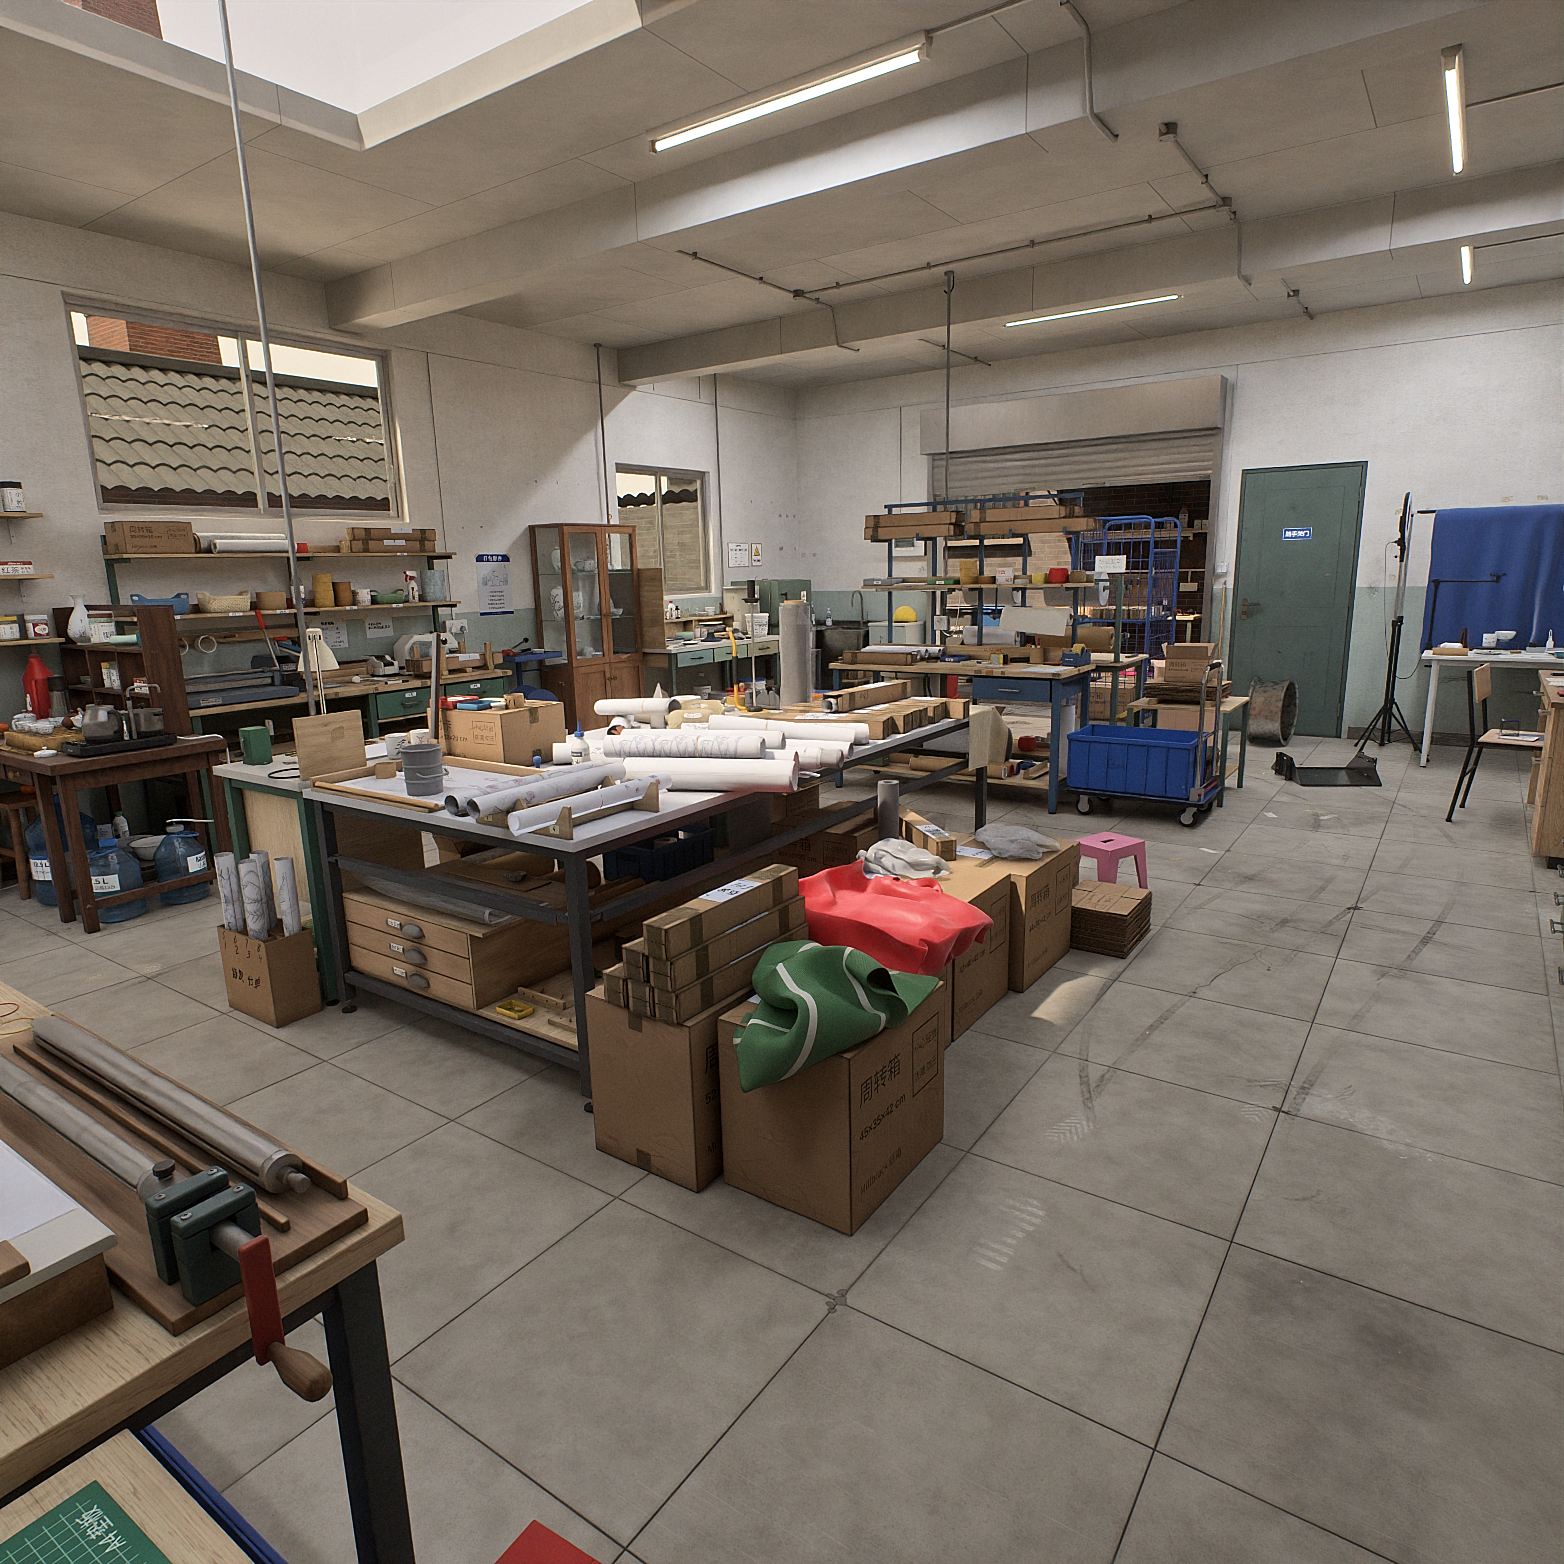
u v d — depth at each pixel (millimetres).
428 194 4484
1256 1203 2195
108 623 4689
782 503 9782
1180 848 4868
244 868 3128
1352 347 7084
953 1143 2451
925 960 2559
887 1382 1742
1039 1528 1472
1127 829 5231
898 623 9155
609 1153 2435
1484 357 6684
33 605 4808
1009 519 5751
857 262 5662
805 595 9273
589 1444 1633
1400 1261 2005
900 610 9278
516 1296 1971
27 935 4073
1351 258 5002
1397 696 7346
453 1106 2681
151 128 3760
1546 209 4510
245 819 3488
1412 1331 1825
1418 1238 2070
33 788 4633
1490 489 6800
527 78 3454
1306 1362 1762
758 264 5651
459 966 2897
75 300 4866
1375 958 3497
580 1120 2597
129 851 4701
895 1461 1588
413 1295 1982
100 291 4889
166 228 4830
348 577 6126
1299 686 7715
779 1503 1522
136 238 4959
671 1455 1609
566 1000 2947
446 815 2733
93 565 4998
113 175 4185
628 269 5682
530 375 7105
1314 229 5025
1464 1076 2701
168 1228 822
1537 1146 2378
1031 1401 1695
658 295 6239
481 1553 1456
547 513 7363
